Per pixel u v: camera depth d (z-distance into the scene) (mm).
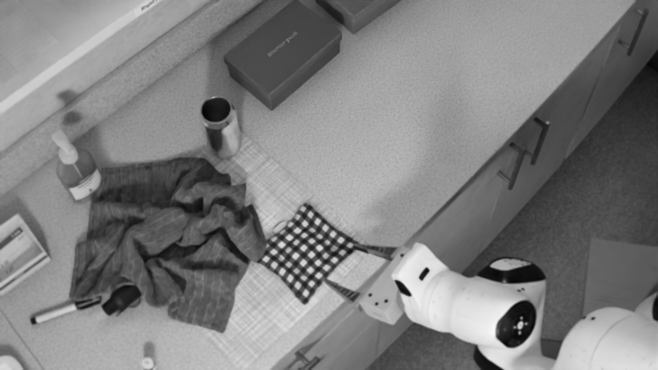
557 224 2296
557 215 2315
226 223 1306
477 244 1980
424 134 1484
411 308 1073
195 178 1400
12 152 1373
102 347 1222
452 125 1494
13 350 1211
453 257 1845
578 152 2456
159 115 1528
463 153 1453
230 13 1643
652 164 2409
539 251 2242
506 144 1482
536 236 2274
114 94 1505
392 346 2076
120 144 1486
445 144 1468
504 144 1470
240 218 1362
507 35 1632
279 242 1334
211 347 1225
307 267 1304
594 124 2322
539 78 1557
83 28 960
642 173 2391
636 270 1385
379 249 1236
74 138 1485
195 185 1360
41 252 1334
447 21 1661
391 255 1207
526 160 1828
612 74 2084
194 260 1297
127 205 1351
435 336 2089
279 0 1713
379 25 1660
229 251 1306
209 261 1306
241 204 1361
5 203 1401
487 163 1453
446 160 1445
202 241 1320
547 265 2210
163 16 1516
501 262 1095
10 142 1379
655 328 813
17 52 937
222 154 1438
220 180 1403
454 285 1051
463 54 1603
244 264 1297
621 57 2050
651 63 2648
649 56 2454
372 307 1119
